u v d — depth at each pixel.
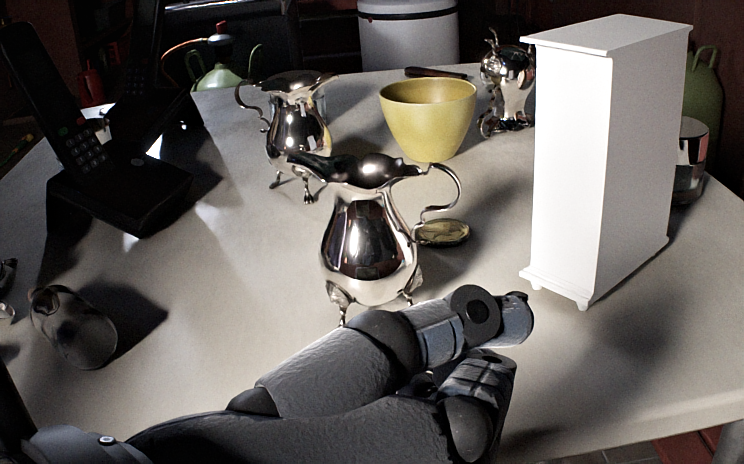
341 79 1.002
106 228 0.598
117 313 0.467
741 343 0.377
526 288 0.456
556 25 3.906
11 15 3.708
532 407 0.351
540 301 0.440
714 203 0.547
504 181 0.619
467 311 0.184
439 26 2.072
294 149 0.586
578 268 0.414
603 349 0.389
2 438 0.112
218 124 0.851
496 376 0.187
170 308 0.468
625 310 0.422
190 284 0.496
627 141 0.378
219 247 0.546
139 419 0.365
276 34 1.977
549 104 0.385
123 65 5.065
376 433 0.148
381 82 0.967
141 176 0.597
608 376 0.367
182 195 0.624
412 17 2.033
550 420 0.341
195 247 0.549
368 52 2.166
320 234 0.552
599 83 0.352
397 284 0.400
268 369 0.400
